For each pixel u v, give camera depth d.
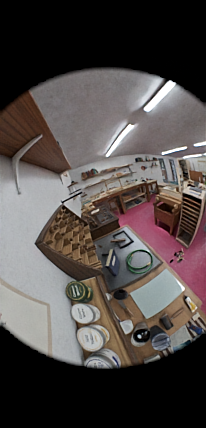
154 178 3.696
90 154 1.899
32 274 0.124
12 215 0.130
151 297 0.291
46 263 0.234
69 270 0.317
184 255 0.958
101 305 0.167
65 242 0.423
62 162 0.645
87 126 0.617
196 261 0.637
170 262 1.044
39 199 0.370
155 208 1.840
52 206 0.548
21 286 0.052
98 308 0.154
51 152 0.319
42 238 0.240
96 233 1.124
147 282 0.429
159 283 0.364
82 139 0.986
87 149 1.517
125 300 0.353
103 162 2.792
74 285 0.221
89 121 0.498
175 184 1.676
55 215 0.451
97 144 1.412
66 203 1.015
